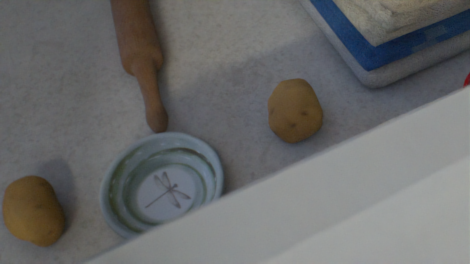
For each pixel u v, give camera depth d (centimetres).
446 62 50.8
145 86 41.9
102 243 36.1
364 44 44.9
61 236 35.9
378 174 11.2
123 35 43.9
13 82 43.7
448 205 12.7
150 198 37.9
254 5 52.9
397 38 44.2
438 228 13.2
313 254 10.5
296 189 10.8
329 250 10.8
